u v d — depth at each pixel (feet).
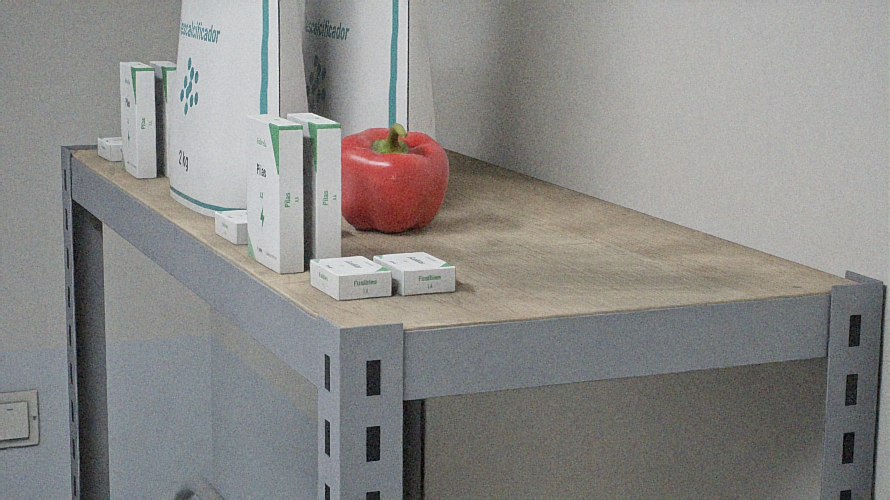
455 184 4.917
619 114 4.635
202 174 4.377
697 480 4.383
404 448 6.183
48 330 8.327
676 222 4.397
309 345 3.351
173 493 8.716
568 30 4.875
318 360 3.281
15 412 8.287
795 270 3.777
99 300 5.663
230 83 4.269
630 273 3.727
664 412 4.515
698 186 4.288
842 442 3.642
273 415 7.738
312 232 3.721
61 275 8.304
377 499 3.249
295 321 3.423
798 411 3.951
